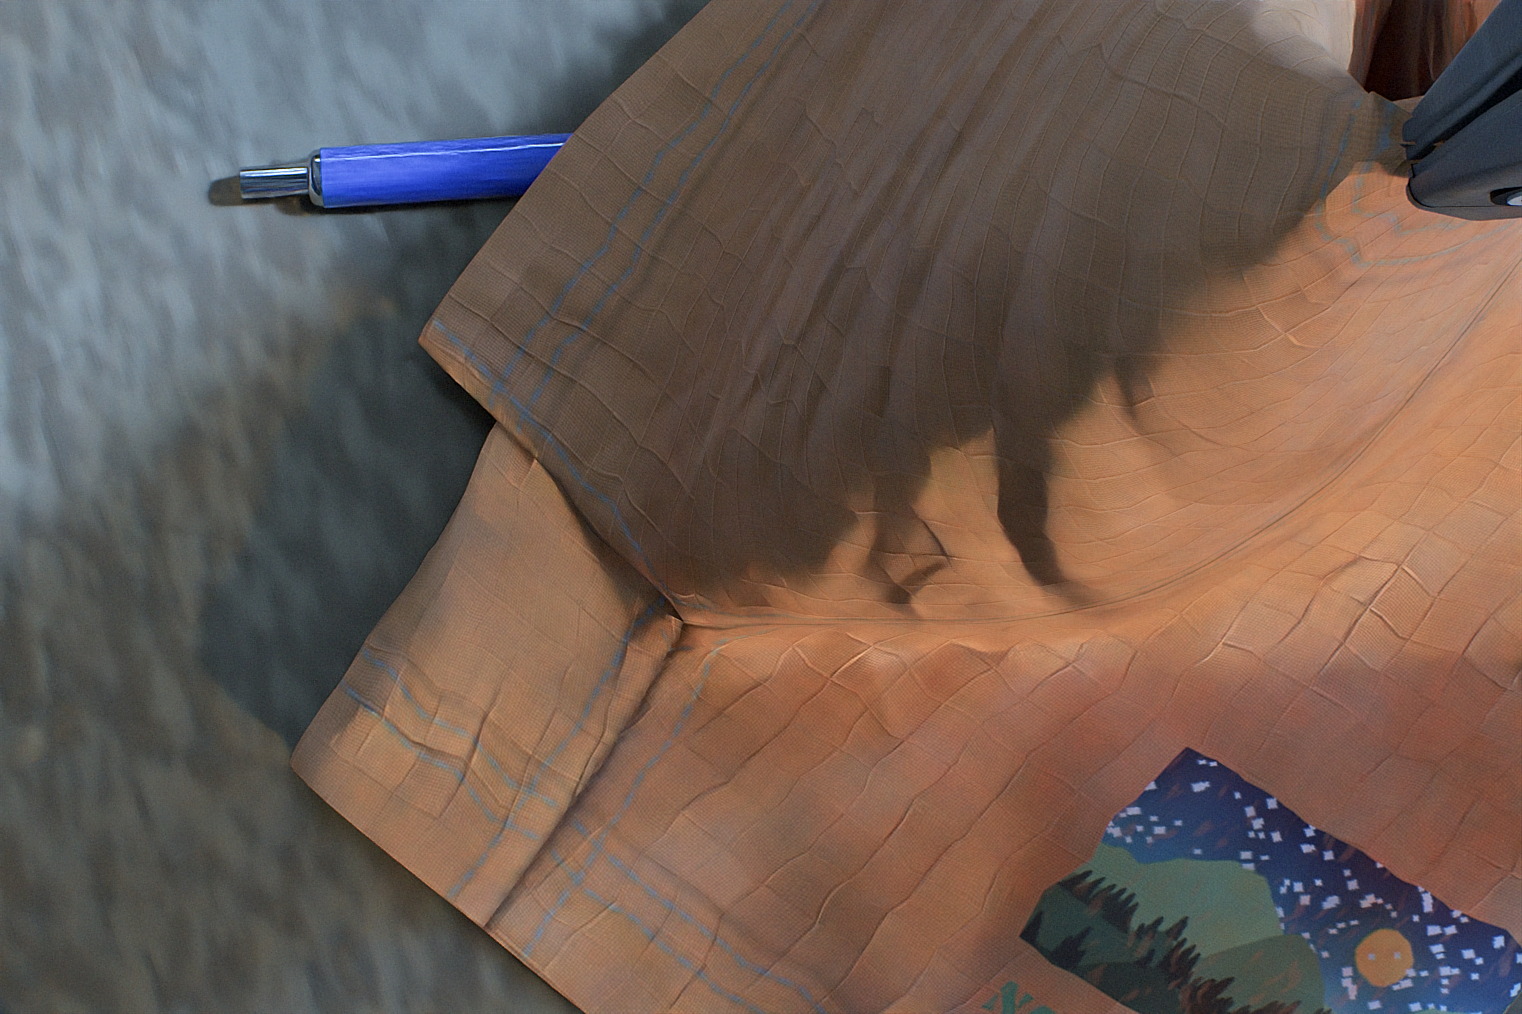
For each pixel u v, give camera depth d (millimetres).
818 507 474
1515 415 514
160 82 544
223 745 528
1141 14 399
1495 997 516
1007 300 415
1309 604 531
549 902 523
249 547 533
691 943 523
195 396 536
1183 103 375
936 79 457
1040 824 528
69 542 532
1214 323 377
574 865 524
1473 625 531
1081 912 526
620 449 526
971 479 441
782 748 528
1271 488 432
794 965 523
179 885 525
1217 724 531
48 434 535
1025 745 530
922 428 442
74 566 532
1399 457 506
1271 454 414
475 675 525
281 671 530
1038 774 529
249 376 537
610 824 526
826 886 525
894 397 447
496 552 528
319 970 523
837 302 462
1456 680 532
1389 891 523
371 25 546
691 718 528
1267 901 526
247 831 526
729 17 535
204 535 533
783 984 523
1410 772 529
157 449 535
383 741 523
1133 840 528
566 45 547
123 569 532
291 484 535
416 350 539
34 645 530
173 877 525
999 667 531
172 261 540
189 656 530
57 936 523
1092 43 409
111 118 543
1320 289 366
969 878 526
